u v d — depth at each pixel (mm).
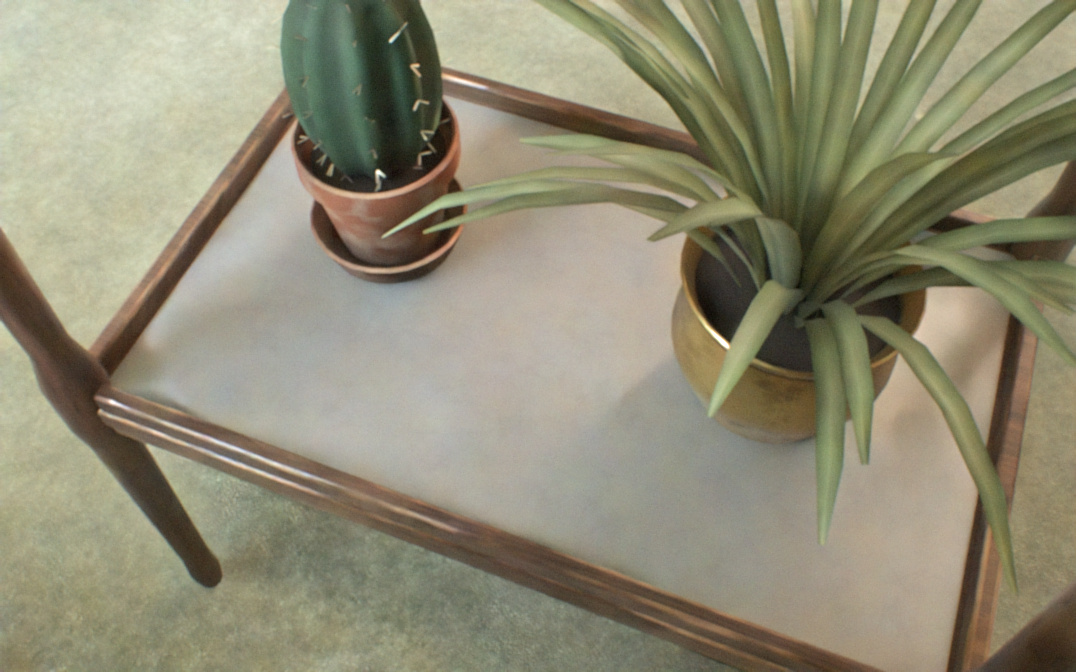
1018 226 469
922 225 510
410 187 602
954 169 494
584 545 579
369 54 534
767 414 555
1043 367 995
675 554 576
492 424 621
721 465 605
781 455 609
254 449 596
